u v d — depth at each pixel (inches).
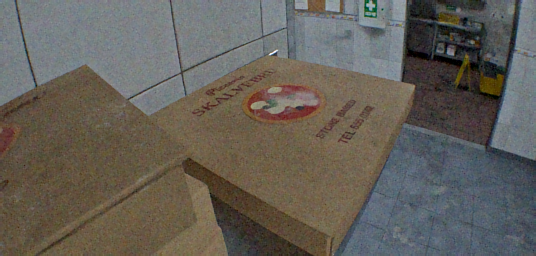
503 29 194.81
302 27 153.20
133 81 16.12
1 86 9.01
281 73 21.52
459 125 136.92
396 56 127.67
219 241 7.20
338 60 148.28
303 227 9.63
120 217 3.55
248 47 24.99
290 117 15.51
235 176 11.58
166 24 17.25
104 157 4.25
